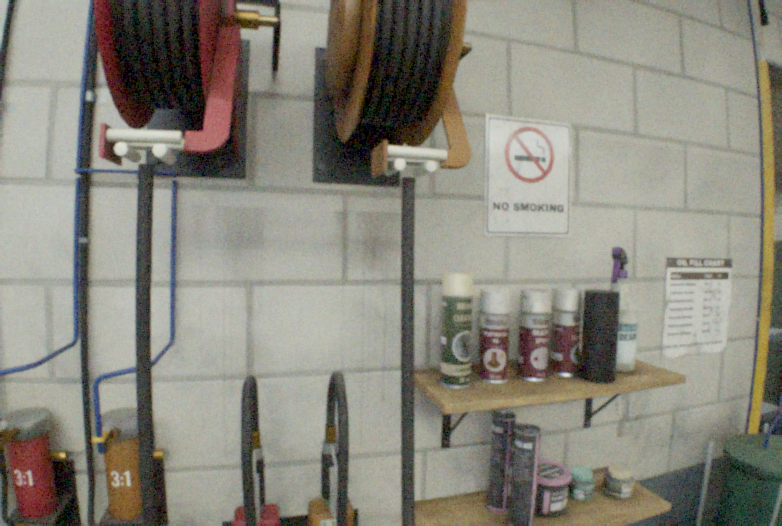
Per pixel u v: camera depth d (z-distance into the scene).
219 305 0.903
